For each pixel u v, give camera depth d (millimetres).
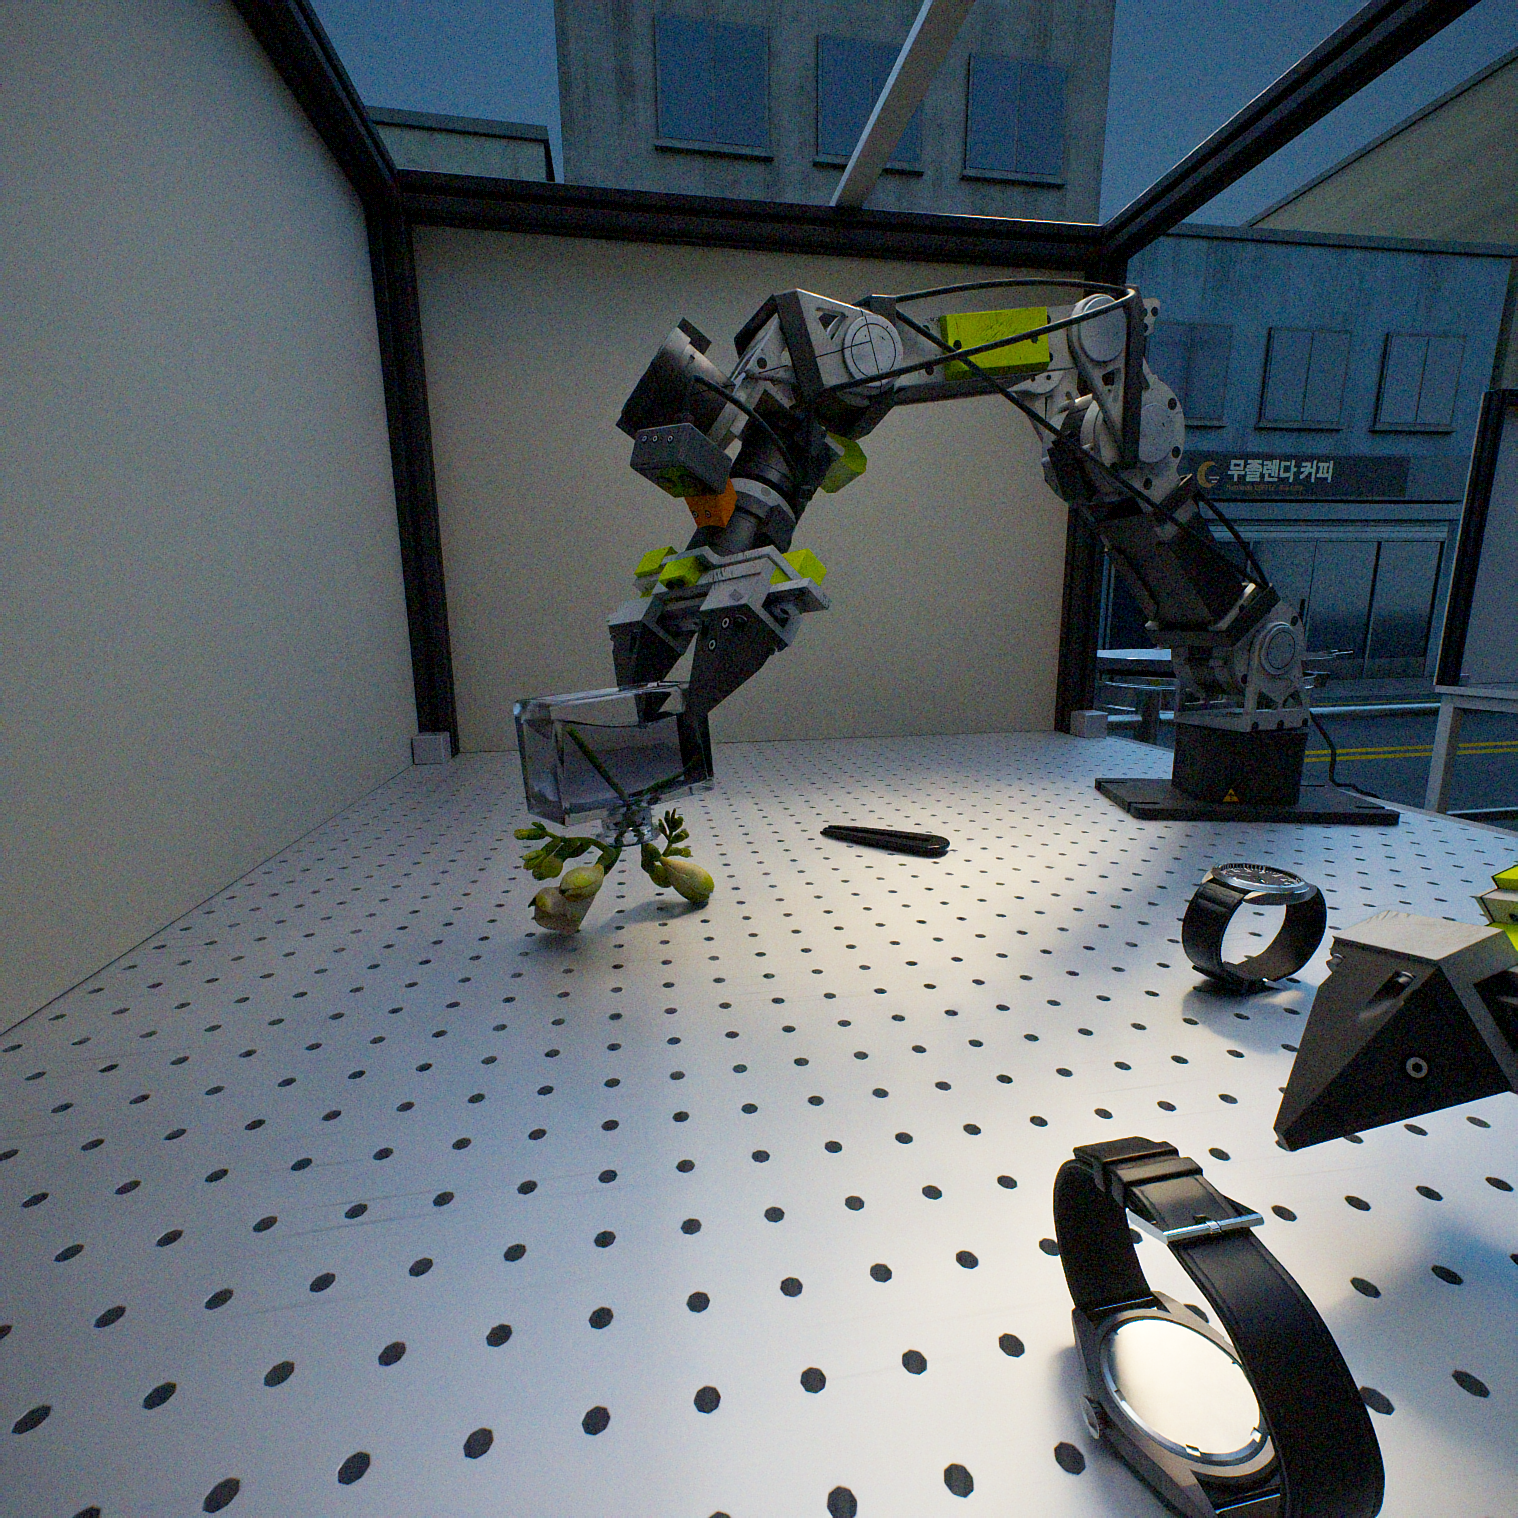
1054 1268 212
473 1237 224
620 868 550
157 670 456
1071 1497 158
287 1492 161
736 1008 351
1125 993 363
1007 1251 217
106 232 433
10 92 372
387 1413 176
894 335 483
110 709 415
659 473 437
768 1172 248
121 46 457
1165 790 729
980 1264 213
